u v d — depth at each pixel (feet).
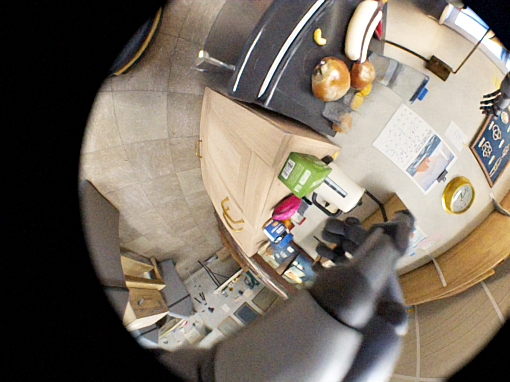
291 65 0.351
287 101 0.533
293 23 0.165
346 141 1.722
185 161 1.617
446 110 0.739
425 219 1.361
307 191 0.733
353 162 1.776
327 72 0.425
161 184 1.190
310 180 0.625
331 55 0.418
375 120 1.394
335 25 0.227
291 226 2.321
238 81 0.265
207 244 4.011
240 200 1.001
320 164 0.821
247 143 0.653
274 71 0.363
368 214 1.901
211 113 0.963
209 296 3.296
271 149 0.559
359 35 0.263
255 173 0.694
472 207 0.774
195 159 1.858
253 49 0.194
